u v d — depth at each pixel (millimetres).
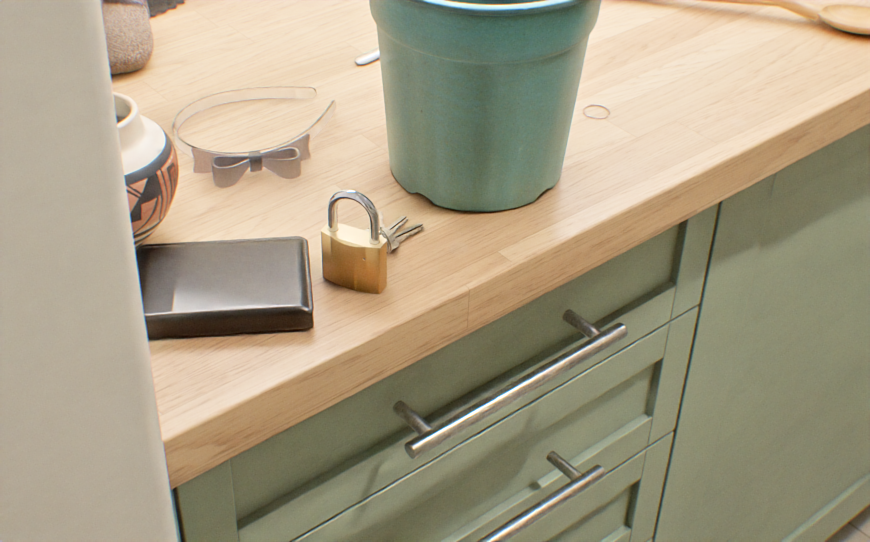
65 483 559
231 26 1044
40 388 522
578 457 1070
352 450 855
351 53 1011
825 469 1511
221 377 699
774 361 1249
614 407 1073
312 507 844
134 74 974
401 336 748
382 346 741
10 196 468
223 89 959
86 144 479
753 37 1055
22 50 441
